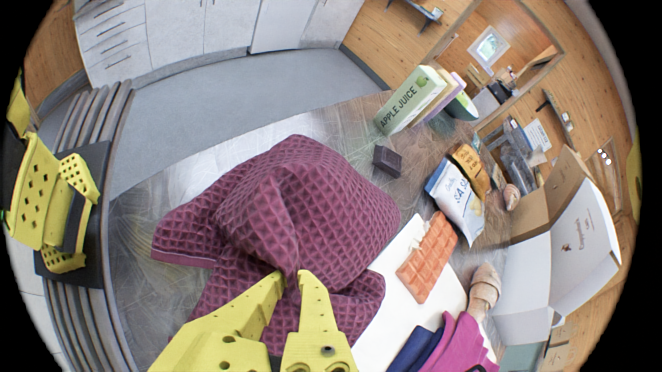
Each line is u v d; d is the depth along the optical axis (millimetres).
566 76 527
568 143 735
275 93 1503
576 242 121
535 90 874
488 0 1830
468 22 3041
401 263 216
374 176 258
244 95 1385
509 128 1042
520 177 973
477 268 266
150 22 672
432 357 143
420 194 279
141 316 97
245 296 81
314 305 77
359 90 1949
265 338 109
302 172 127
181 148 1039
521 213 392
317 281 96
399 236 231
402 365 146
